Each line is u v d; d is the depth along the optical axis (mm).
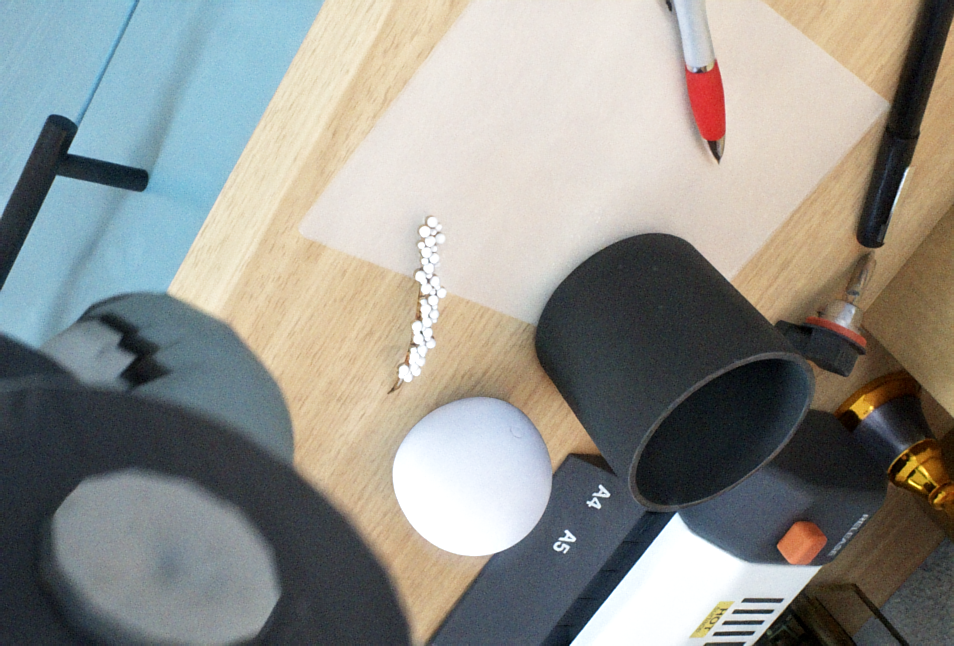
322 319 515
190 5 556
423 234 497
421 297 515
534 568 680
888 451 733
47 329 613
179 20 561
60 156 534
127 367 71
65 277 607
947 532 839
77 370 70
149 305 76
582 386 542
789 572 677
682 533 651
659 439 585
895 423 734
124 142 583
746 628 697
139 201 567
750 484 632
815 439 682
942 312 659
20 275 641
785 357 520
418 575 662
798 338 649
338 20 454
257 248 477
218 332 76
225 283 484
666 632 672
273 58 507
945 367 655
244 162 484
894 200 612
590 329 540
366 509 607
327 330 521
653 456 577
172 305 77
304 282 499
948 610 944
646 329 525
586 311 544
